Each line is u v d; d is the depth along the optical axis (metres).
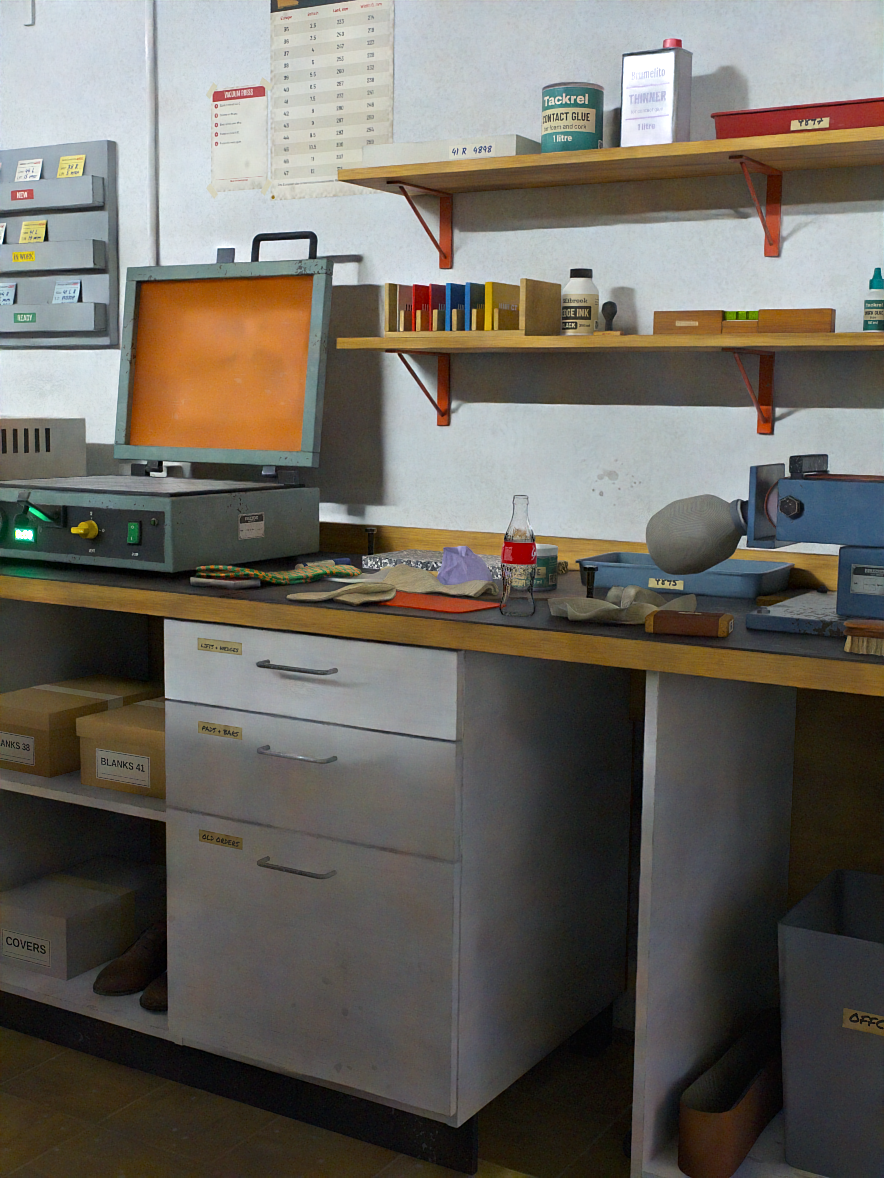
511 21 2.755
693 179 2.607
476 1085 2.301
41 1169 2.317
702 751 2.183
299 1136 2.431
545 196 2.755
